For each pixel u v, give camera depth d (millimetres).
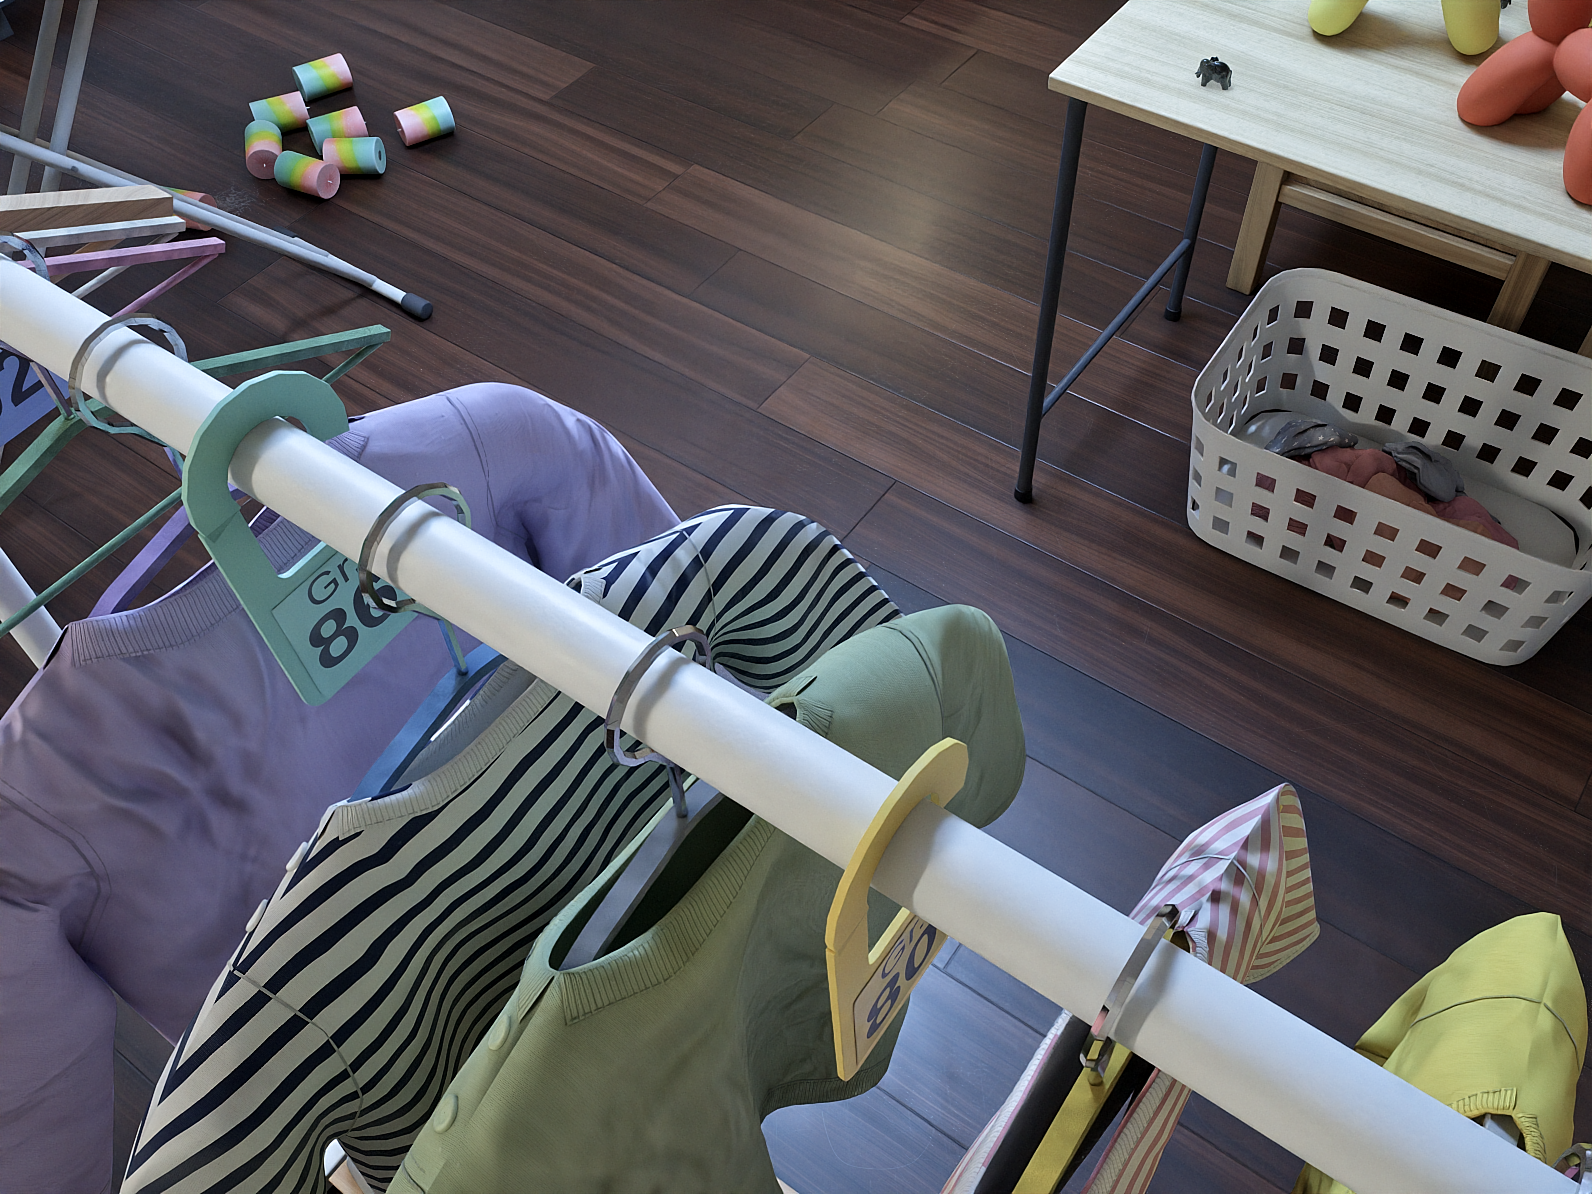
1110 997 297
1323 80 1554
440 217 2642
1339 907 1718
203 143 2819
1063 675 1945
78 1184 596
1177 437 2221
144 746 502
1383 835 1776
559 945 479
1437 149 1468
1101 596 2029
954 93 2840
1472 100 1460
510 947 521
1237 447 1885
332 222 2644
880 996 393
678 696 353
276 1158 448
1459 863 1749
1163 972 303
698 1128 475
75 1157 586
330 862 428
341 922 435
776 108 2829
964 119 2783
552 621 370
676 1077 443
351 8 3127
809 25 3019
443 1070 507
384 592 502
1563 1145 378
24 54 3049
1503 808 1794
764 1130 1575
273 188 2717
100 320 453
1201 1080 298
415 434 562
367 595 393
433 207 2662
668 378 2346
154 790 512
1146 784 1833
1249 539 2079
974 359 2350
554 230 2606
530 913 513
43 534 2175
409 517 394
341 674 503
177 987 580
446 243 2593
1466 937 1689
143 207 704
